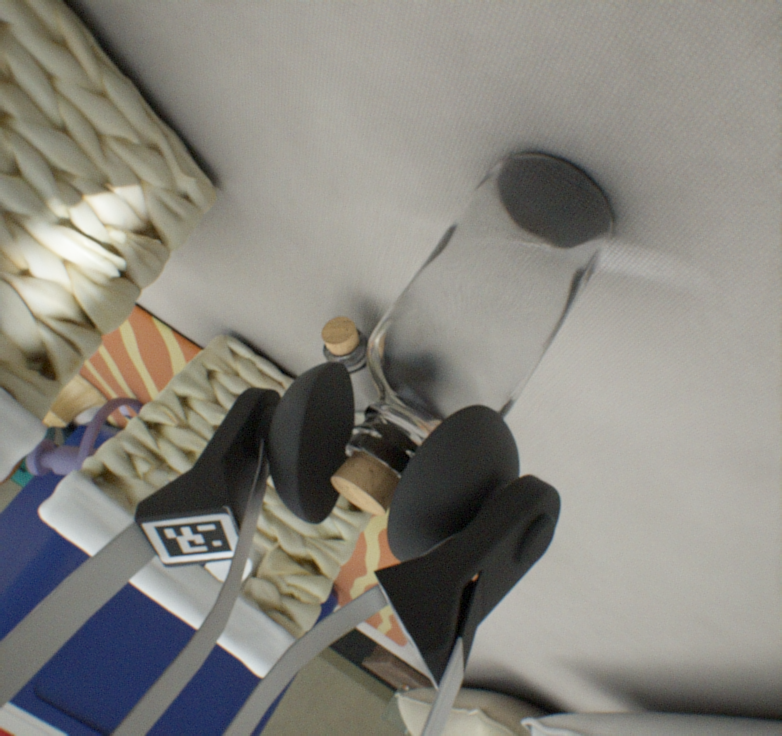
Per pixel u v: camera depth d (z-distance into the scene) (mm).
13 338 254
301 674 2734
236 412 175
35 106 254
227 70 243
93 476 394
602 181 193
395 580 135
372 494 164
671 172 179
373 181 247
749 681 435
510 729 799
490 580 146
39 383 260
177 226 291
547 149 195
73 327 269
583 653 599
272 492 424
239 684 961
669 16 149
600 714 574
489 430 157
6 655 138
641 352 241
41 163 255
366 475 165
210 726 936
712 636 409
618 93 170
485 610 150
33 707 797
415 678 1625
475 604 140
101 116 265
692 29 148
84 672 836
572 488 355
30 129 251
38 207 256
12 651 139
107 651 852
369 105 219
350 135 235
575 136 186
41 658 146
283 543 416
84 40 257
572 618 535
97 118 265
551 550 442
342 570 940
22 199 252
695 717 478
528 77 180
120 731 125
